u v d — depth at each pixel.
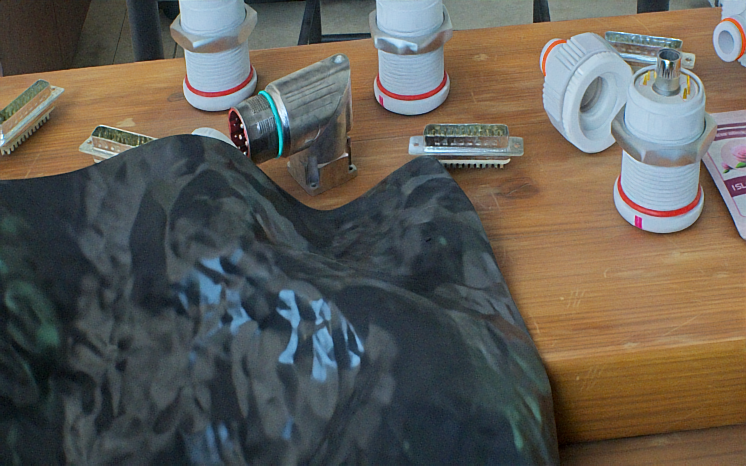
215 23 0.541
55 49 2.317
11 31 2.003
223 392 0.401
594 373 0.414
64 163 0.533
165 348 0.414
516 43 0.594
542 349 0.416
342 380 0.387
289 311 0.397
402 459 0.361
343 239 0.461
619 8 2.664
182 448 0.392
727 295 0.432
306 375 0.393
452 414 0.371
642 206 0.462
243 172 0.451
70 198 0.445
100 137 0.520
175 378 0.408
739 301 0.429
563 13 2.661
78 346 0.420
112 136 0.524
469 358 0.386
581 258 0.455
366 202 0.481
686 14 0.608
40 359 0.411
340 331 0.388
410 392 0.370
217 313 0.409
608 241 0.462
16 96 0.585
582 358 0.413
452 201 0.458
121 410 0.405
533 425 0.386
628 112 0.456
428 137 0.500
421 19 0.526
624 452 0.427
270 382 0.397
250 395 0.398
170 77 0.589
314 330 0.393
